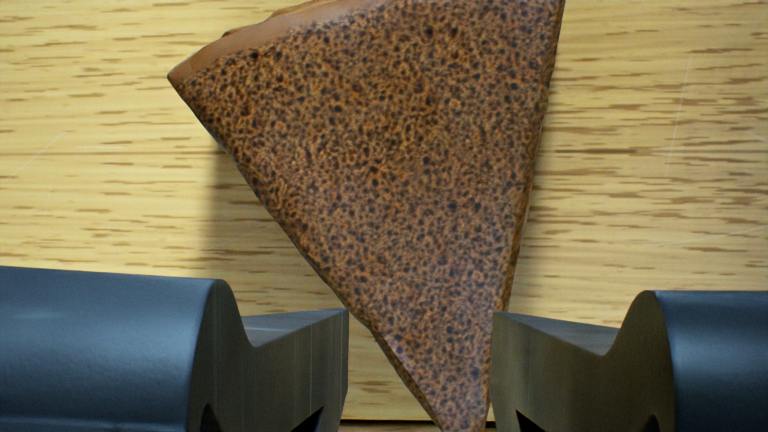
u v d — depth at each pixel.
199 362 0.099
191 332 0.099
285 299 0.369
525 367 0.151
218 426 0.106
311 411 0.148
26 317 0.099
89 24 0.358
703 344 0.099
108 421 0.097
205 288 0.102
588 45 0.349
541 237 0.360
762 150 0.351
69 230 0.370
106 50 0.359
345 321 0.169
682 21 0.346
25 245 0.372
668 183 0.355
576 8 0.348
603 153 0.354
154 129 0.362
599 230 0.358
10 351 0.098
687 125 0.351
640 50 0.348
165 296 0.101
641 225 0.357
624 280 0.361
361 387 0.372
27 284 0.102
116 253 0.370
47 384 0.097
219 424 0.106
